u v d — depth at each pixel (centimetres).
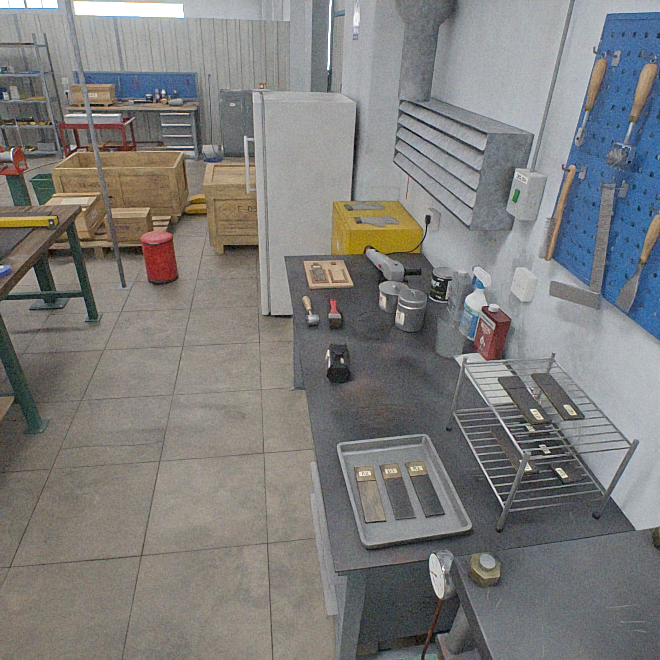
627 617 65.7
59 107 736.1
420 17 191.9
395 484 119.4
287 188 293.7
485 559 69.2
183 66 745.1
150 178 475.3
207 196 408.3
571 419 106.7
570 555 73.9
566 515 114.1
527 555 73.8
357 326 185.6
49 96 736.8
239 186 408.2
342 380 154.1
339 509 113.4
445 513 113.1
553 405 110.8
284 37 745.2
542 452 120.7
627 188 107.6
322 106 271.3
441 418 142.4
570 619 65.3
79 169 458.2
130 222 413.9
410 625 138.5
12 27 679.3
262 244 310.8
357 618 120.7
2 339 209.2
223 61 750.1
